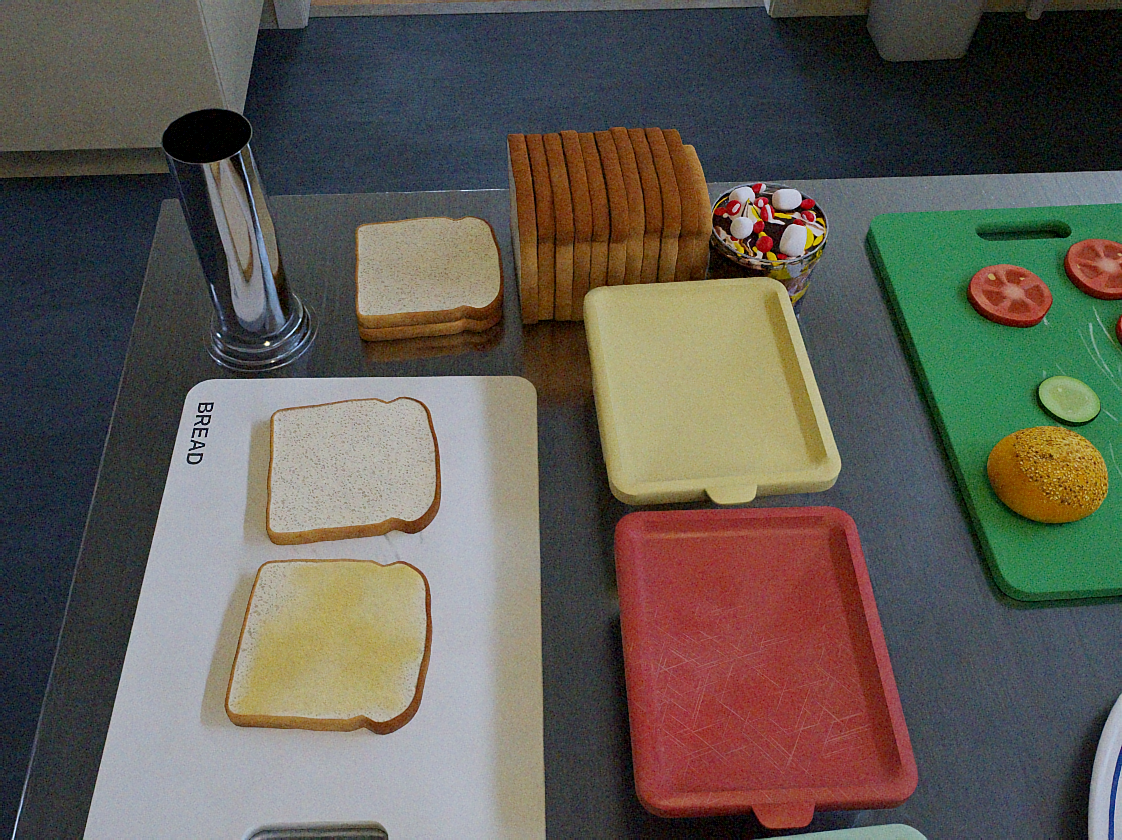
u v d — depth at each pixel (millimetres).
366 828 623
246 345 821
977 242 911
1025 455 734
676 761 586
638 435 720
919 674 685
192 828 610
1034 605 716
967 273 888
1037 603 717
